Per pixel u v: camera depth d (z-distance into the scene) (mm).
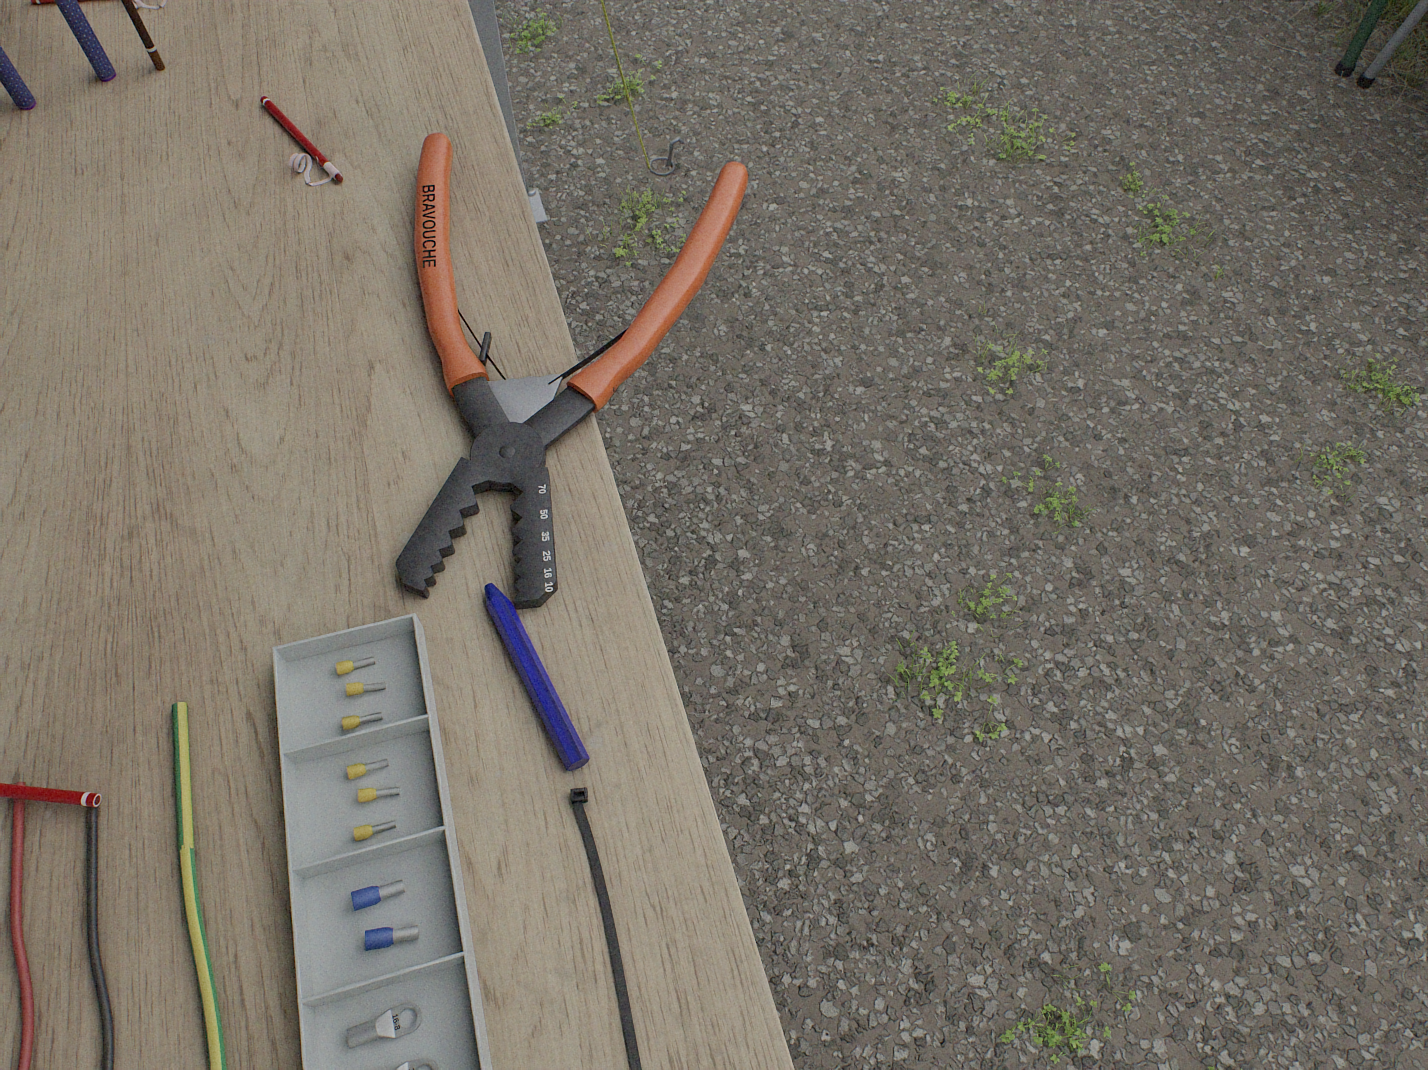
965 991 1218
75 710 546
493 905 499
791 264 1817
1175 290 1802
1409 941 1256
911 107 2042
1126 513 1564
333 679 555
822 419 1644
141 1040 467
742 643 1442
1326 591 1501
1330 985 1229
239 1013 473
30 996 472
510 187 756
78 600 579
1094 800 1337
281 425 643
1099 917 1263
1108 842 1310
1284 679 1429
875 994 1214
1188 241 1864
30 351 669
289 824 499
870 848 1301
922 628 1459
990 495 1576
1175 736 1384
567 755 526
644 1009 477
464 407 636
